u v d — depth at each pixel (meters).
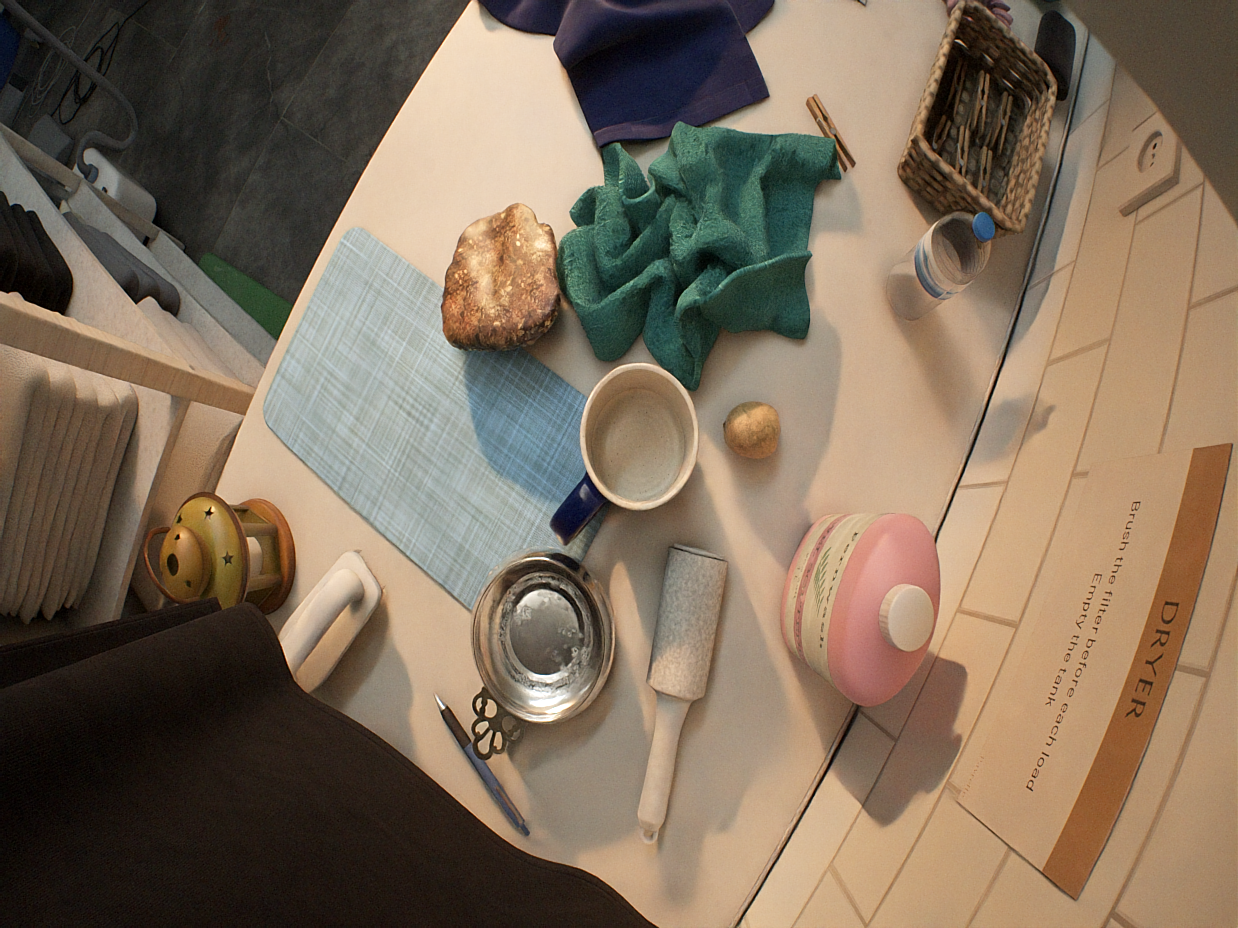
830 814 0.548
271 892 0.232
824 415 0.618
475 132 0.630
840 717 0.605
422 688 0.605
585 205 0.603
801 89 0.634
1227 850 0.154
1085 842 0.246
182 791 0.255
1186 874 0.172
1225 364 0.267
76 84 1.561
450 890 0.341
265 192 1.546
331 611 0.532
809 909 0.488
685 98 0.627
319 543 0.610
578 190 0.627
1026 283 0.626
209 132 1.557
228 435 0.832
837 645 0.431
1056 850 0.265
